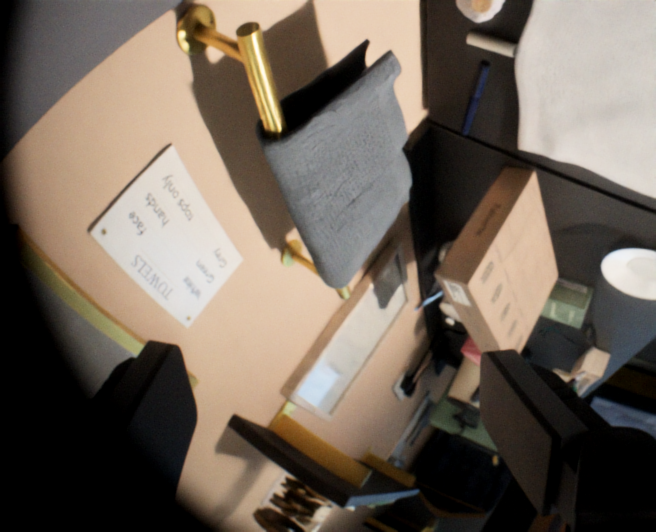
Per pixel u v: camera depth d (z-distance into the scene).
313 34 0.400
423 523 1.906
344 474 0.485
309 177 0.322
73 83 0.167
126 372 0.050
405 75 0.600
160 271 0.283
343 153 0.361
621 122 0.534
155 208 0.269
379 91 0.365
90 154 0.204
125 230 0.241
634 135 0.539
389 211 0.483
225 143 0.335
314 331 0.581
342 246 0.407
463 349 0.968
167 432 0.050
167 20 0.241
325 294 0.584
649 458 0.051
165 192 0.277
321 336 0.598
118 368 0.054
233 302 0.392
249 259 0.405
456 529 1.901
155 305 0.283
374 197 0.436
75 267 0.196
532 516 2.097
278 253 0.453
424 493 1.835
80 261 0.201
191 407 0.066
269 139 0.282
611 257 0.682
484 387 0.091
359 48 0.366
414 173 0.700
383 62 0.365
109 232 0.225
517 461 0.071
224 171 0.343
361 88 0.344
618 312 0.814
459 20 0.550
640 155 0.554
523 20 0.512
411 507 1.982
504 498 2.180
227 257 0.366
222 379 0.389
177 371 0.065
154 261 0.275
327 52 0.430
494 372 0.085
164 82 0.256
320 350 0.581
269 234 0.429
